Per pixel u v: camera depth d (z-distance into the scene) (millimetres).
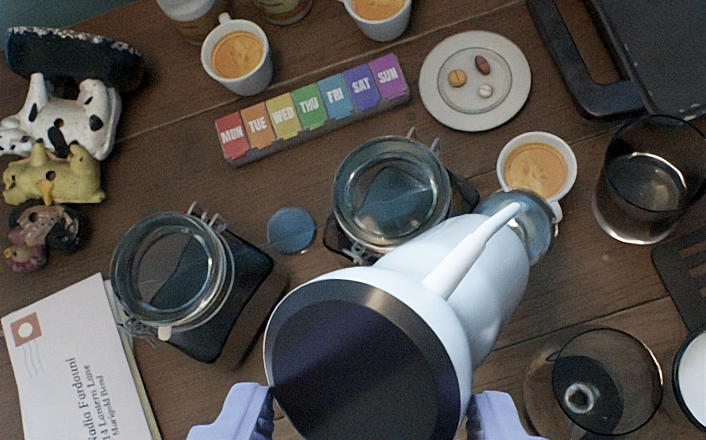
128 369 672
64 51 692
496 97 697
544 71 702
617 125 676
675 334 617
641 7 653
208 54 714
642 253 640
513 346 636
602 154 670
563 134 681
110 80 706
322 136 719
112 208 734
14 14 786
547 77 699
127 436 655
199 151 736
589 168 668
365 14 708
